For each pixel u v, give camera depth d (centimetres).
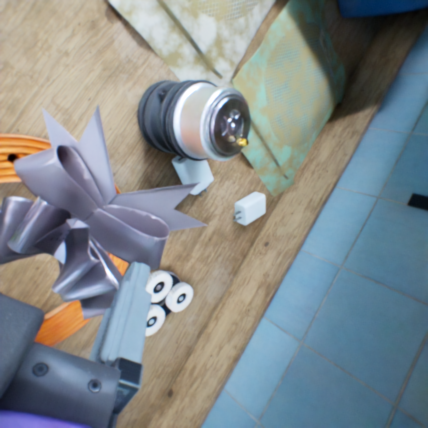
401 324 44.6
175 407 55.7
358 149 61.6
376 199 55.0
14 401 8.3
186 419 53.6
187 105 30.8
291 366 50.3
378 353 44.5
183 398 55.7
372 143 60.5
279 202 63.5
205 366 56.2
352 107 64.4
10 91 27.2
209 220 50.9
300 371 49.2
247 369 54.0
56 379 9.2
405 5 50.6
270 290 55.9
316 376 47.6
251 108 47.1
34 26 27.0
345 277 51.9
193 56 37.6
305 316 52.6
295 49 50.0
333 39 59.1
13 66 26.8
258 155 52.7
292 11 46.9
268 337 54.5
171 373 57.0
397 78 64.0
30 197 31.1
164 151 39.8
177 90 32.5
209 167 47.0
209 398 53.1
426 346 41.9
